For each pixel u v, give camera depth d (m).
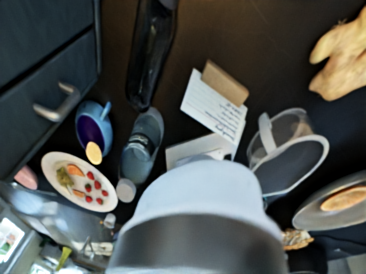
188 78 0.254
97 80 0.266
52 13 0.149
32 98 0.156
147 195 0.070
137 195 0.541
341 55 0.188
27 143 0.166
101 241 2.919
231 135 0.256
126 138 0.369
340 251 0.533
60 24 0.161
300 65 0.215
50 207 2.192
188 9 0.198
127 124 0.340
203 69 0.239
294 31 0.194
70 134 0.396
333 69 0.198
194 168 0.058
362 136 0.264
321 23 0.185
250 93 0.251
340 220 0.382
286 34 0.197
